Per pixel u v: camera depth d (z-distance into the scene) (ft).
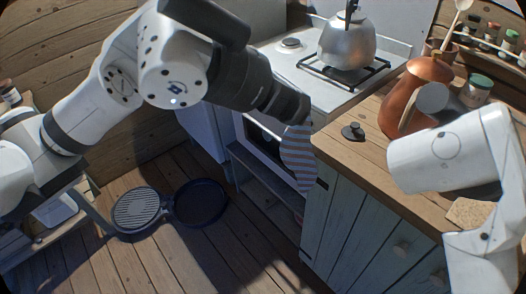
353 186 1.893
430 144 0.757
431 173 0.758
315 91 2.403
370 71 2.470
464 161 0.677
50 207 3.648
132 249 4.322
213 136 4.141
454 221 1.368
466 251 0.621
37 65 3.451
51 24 3.306
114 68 0.949
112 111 0.912
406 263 1.824
